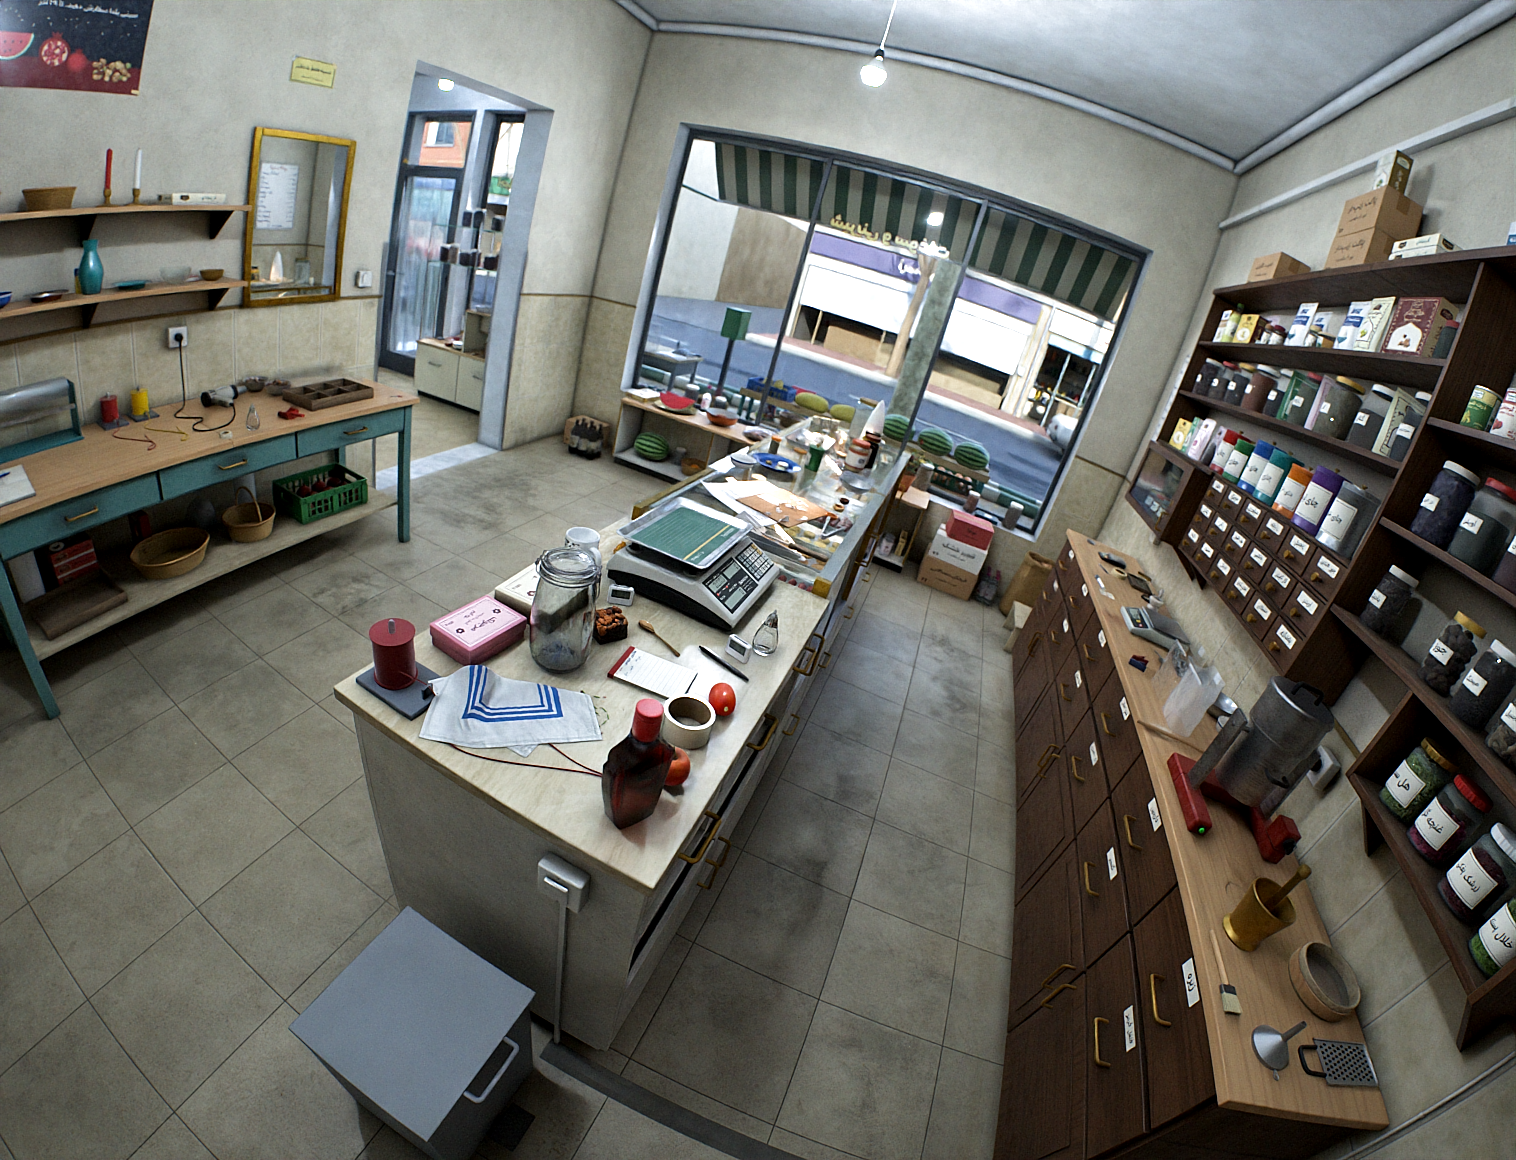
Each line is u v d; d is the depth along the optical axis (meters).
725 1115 1.191
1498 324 0.755
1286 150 2.144
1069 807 1.823
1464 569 0.745
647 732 0.781
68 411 1.496
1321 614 1.184
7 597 1.119
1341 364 1.416
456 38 2.328
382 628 0.921
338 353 2.724
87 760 1.309
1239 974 0.826
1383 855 0.877
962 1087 1.348
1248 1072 0.646
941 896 1.959
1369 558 1.083
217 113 1.525
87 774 1.274
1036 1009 1.364
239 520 2.301
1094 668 2.120
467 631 1.071
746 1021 1.432
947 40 2.809
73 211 1.105
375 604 2.498
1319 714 1.039
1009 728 2.972
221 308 1.989
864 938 1.751
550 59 2.967
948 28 2.649
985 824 2.325
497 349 4.091
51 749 1.261
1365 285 1.286
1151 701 1.682
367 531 2.981
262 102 1.672
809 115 3.566
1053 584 3.166
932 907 1.910
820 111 3.531
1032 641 3.044
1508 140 0.702
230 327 2.076
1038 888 1.757
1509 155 0.710
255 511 2.356
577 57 3.144
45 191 0.991
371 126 2.221
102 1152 0.565
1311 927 0.944
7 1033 0.614
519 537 3.366
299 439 2.121
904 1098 1.303
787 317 4.377
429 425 4.540
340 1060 0.705
